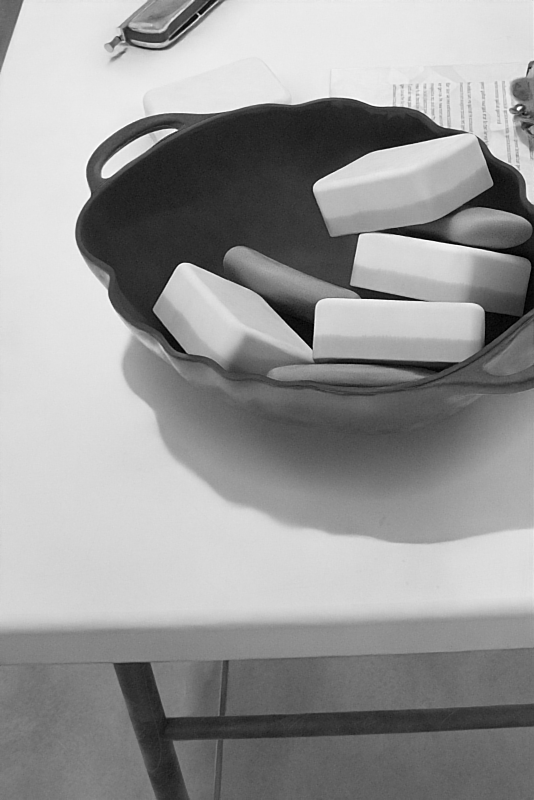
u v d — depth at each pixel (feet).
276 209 3.121
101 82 3.585
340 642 2.560
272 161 3.111
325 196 2.898
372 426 2.594
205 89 3.392
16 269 3.115
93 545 2.610
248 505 2.682
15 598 2.524
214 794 4.842
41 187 3.305
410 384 2.516
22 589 2.538
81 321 3.008
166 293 2.792
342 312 2.652
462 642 2.582
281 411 2.581
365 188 2.829
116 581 2.556
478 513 2.677
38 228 3.207
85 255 2.729
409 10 3.809
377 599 2.541
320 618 2.522
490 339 2.917
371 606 2.533
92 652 2.541
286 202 3.126
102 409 2.840
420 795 4.854
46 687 5.113
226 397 2.598
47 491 2.694
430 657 5.242
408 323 2.653
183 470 2.737
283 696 5.116
